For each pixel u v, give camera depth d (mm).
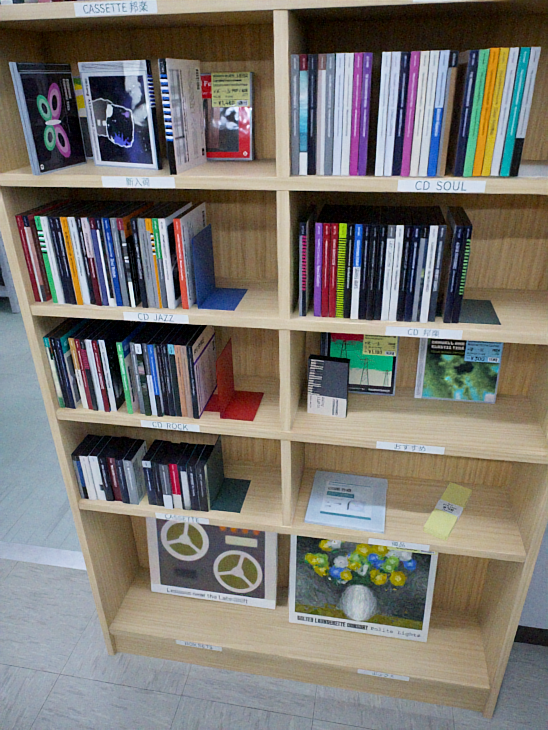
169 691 1265
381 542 1020
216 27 843
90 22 760
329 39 824
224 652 1279
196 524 1296
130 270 871
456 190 715
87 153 928
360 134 716
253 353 1098
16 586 1536
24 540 1689
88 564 1200
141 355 936
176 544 1325
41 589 1525
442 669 1196
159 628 1298
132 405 994
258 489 1143
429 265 777
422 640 1249
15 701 1251
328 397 968
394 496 1117
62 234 858
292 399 936
